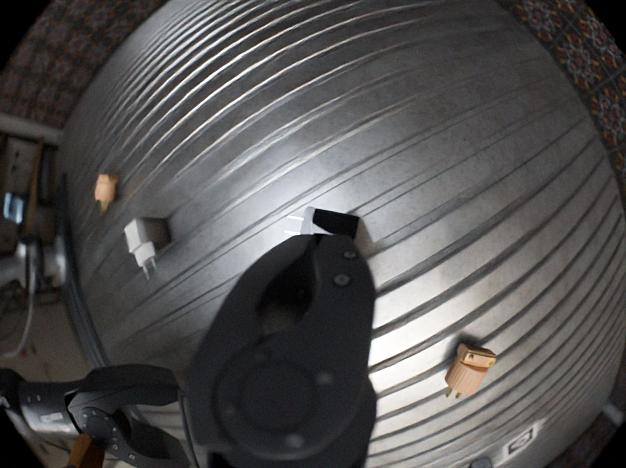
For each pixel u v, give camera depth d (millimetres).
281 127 218
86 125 315
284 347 75
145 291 257
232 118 229
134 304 264
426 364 194
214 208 232
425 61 189
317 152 224
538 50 146
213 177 234
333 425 52
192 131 240
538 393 158
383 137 201
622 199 113
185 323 243
